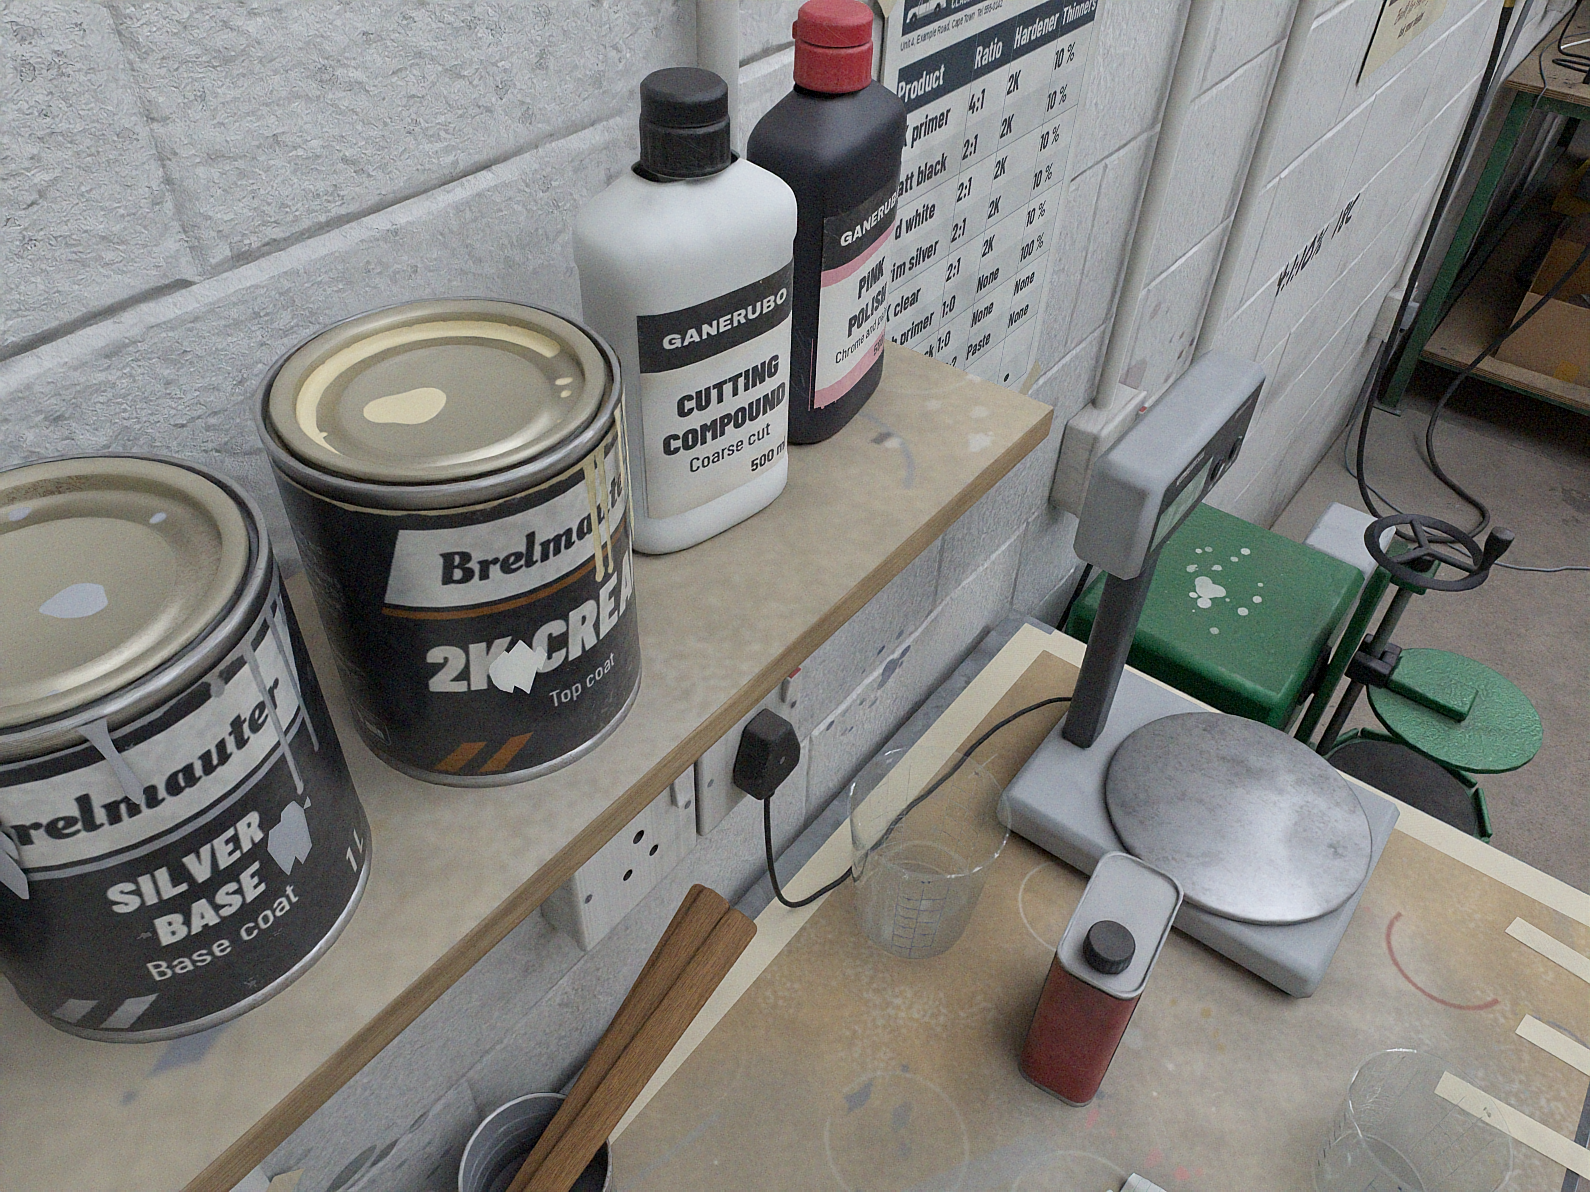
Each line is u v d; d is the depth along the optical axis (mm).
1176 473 828
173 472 327
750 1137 890
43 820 275
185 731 284
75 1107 329
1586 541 2918
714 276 435
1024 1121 906
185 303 409
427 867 391
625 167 554
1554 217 3851
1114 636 1017
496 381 380
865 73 489
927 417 597
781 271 462
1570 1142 908
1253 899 987
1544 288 3356
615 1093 801
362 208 450
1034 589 1437
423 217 473
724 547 517
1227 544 1482
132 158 374
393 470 331
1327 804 1063
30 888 290
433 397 371
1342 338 2528
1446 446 3205
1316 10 1245
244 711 300
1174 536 1490
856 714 1125
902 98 710
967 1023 964
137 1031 340
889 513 539
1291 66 1278
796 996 977
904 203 766
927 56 712
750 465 510
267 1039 345
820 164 480
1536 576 2811
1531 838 2239
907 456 572
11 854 278
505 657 378
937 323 884
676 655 467
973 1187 869
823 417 565
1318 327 2233
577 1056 953
